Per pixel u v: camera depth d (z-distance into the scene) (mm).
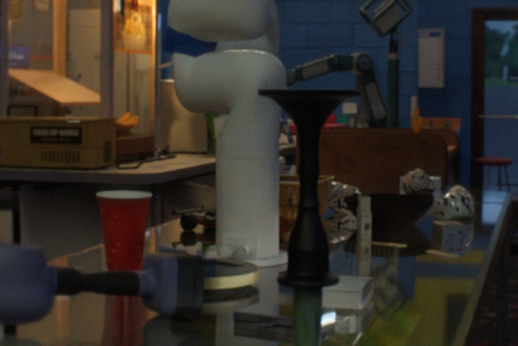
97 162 2738
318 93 842
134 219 1331
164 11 8611
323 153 3606
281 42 8347
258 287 1845
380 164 3552
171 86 3510
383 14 4149
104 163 2783
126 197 1317
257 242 1404
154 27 3201
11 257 949
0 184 2845
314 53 8277
